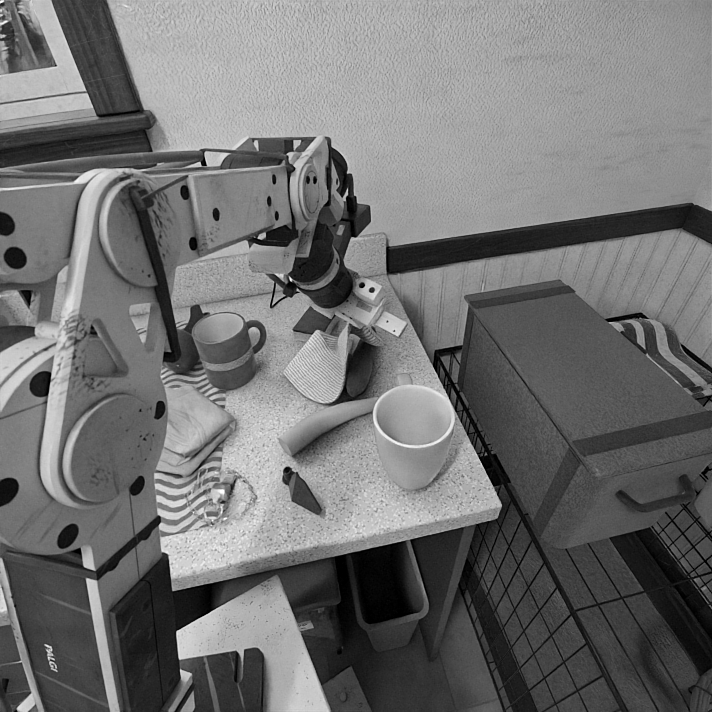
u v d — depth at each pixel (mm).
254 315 779
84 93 661
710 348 931
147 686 194
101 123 578
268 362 672
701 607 1055
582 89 712
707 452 504
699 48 701
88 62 548
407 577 1018
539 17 630
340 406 552
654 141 801
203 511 467
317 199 327
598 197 860
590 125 757
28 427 128
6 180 162
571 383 603
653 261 1008
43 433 132
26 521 131
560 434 551
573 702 963
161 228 162
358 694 1014
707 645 1016
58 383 132
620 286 1041
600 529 612
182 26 557
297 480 474
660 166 840
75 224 135
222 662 376
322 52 608
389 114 681
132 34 552
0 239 114
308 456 526
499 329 711
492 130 730
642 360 629
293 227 311
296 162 298
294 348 695
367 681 1043
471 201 812
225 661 377
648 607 1102
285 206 294
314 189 318
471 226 848
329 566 807
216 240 209
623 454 505
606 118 754
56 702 200
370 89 652
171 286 177
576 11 634
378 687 1032
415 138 714
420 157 737
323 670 1068
